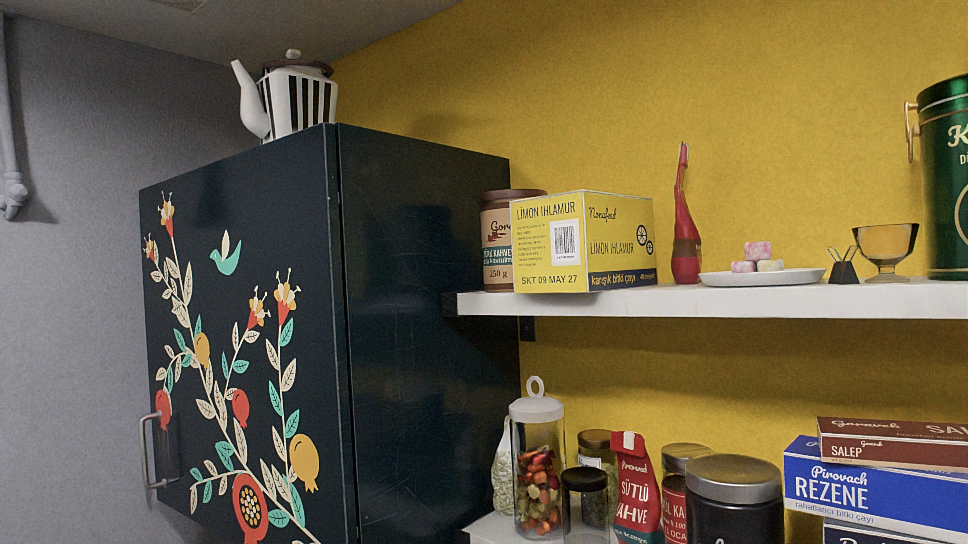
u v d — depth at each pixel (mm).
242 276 782
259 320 757
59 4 905
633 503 660
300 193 684
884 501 487
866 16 617
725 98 718
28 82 935
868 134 621
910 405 605
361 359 679
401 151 743
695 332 754
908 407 606
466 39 988
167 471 984
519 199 673
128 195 1057
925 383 596
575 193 616
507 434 843
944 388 585
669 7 759
